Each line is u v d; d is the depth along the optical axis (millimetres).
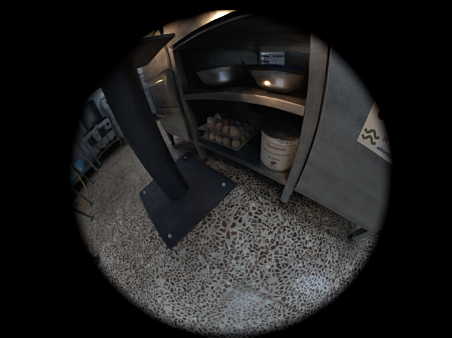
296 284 308
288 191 474
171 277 377
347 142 184
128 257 416
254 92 318
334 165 245
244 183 686
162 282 353
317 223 469
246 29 195
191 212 590
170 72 383
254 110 772
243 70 363
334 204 311
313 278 302
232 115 709
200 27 166
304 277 319
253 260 422
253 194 635
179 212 594
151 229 545
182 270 405
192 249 476
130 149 1223
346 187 245
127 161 1043
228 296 321
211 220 567
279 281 337
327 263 325
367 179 177
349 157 198
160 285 340
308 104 217
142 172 868
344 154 206
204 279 379
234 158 572
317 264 340
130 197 707
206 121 698
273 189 638
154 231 537
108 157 1293
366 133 133
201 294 328
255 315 246
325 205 368
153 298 285
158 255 448
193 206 612
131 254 432
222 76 361
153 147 402
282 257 408
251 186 668
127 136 316
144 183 781
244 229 522
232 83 416
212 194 648
